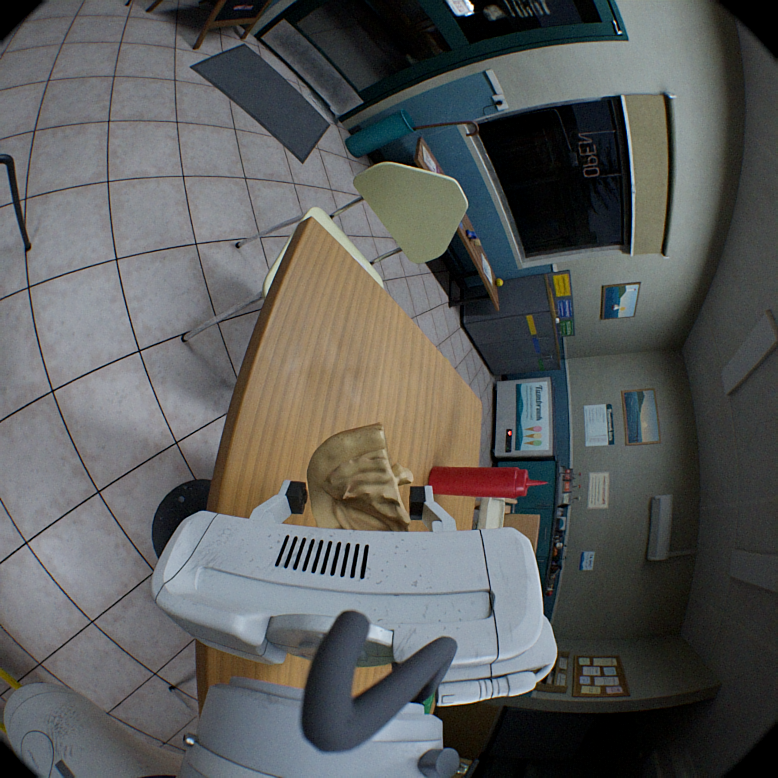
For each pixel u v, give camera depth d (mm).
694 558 2005
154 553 658
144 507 667
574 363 4037
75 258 495
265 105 1022
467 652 87
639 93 717
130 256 653
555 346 3029
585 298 2828
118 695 336
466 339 3203
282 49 967
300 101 1228
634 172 1293
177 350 811
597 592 2684
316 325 326
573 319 3209
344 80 1235
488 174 1858
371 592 116
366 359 399
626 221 1808
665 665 1182
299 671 240
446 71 1101
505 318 2772
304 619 92
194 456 837
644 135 977
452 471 512
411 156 1799
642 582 2363
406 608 110
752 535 972
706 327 2133
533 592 108
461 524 668
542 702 1423
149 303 724
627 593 2425
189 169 777
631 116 904
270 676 208
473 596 113
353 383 373
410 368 499
